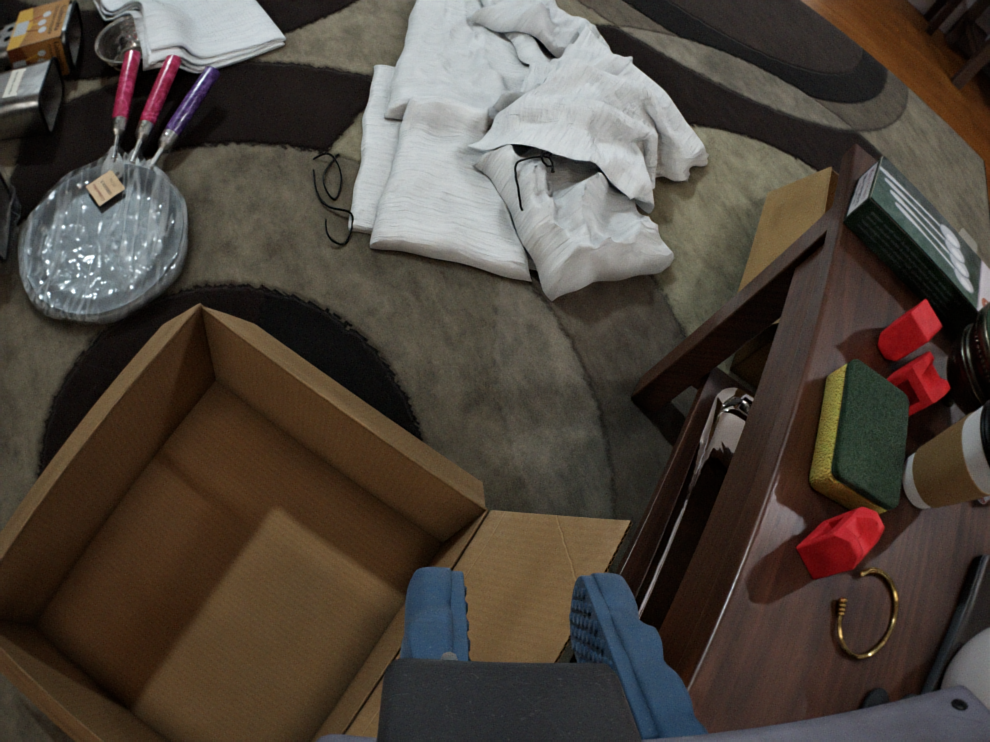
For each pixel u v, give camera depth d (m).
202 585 0.783
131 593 0.750
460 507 0.744
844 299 0.503
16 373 0.807
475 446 0.963
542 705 0.078
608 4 1.492
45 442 0.788
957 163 1.784
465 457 0.953
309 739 0.743
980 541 0.454
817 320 0.486
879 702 0.367
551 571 0.577
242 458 0.862
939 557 0.434
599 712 0.077
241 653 0.764
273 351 0.762
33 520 0.573
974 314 0.505
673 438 1.056
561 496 0.968
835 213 0.566
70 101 0.996
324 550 0.846
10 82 0.866
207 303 0.934
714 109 1.427
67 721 0.539
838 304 0.498
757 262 1.148
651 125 1.185
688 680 0.352
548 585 0.566
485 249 1.060
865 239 0.538
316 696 0.769
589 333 1.088
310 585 0.824
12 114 0.869
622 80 1.119
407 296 1.025
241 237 0.988
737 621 0.371
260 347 0.718
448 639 0.144
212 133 1.047
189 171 1.007
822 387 0.458
